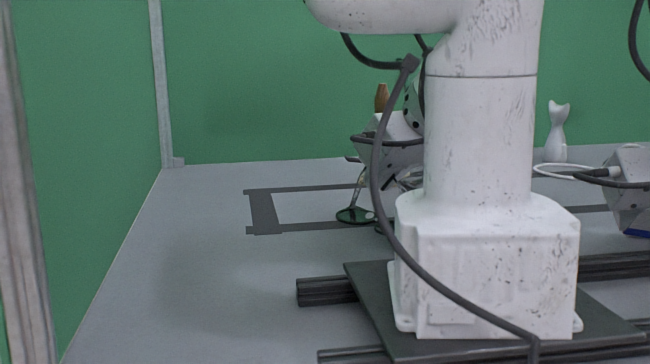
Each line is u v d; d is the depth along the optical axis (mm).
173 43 1099
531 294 400
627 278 569
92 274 552
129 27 840
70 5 527
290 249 672
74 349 460
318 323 494
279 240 703
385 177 729
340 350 410
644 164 592
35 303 343
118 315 517
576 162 1100
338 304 529
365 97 1177
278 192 927
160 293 561
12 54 324
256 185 977
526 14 400
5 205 333
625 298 529
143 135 915
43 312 349
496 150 417
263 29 1118
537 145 1256
